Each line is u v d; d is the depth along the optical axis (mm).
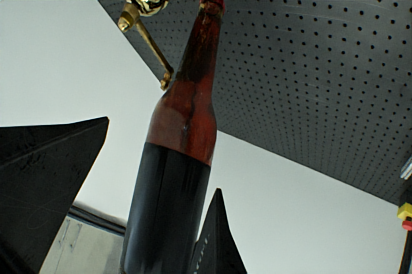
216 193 103
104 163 790
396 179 459
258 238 764
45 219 75
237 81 598
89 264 1327
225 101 736
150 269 142
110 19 684
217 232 79
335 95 405
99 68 696
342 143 516
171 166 154
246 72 537
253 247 760
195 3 435
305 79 429
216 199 98
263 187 825
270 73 485
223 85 657
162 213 149
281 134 690
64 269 1161
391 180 479
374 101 341
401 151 375
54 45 549
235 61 527
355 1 236
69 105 633
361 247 577
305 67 402
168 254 146
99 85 710
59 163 76
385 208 573
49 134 70
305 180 756
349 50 304
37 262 74
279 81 488
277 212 765
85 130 88
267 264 714
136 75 831
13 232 56
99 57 686
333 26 292
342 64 339
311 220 696
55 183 77
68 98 625
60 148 74
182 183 155
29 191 61
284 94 515
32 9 464
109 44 705
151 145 163
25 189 59
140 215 152
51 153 69
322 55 351
